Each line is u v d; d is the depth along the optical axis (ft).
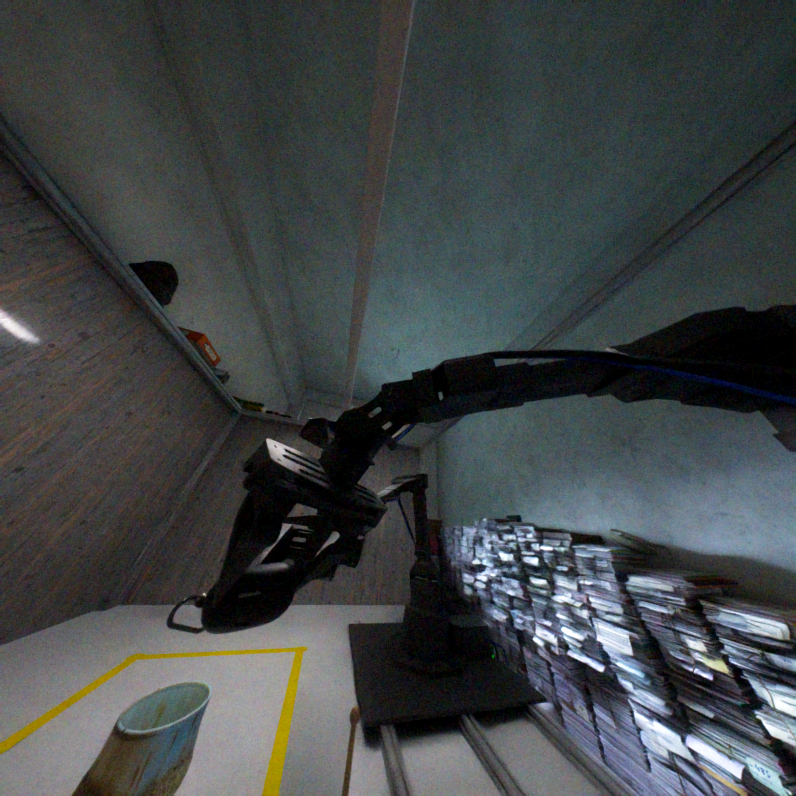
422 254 6.976
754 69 3.922
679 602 2.996
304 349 11.301
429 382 0.626
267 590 0.518
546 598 4.751
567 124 4.595
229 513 2.851
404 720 1.072
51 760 0.844
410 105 4.542
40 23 2.261
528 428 7.754
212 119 3.883
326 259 7.339
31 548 1.487
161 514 2.540
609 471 5.088
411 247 6.827
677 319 4.561
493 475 8.959
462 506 10.600
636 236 5.748
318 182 5.686
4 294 1.142
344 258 7.267
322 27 3.898
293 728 1.061
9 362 1.210
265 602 0.506
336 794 0.818
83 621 1.830
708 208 1.017
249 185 5.070
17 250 1.149
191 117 3.878
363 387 13.982
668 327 0.564
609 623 3.659
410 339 10.137
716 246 4.258
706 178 4.648
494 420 9.765
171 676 1.319
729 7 3.497
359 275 1.510
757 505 3.205
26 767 0.816
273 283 7.170
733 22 3.592
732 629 2.659
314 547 0.665
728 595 3.259
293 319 9.544
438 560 9.311
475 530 7.612
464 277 7.498
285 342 9.291
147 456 2.183
